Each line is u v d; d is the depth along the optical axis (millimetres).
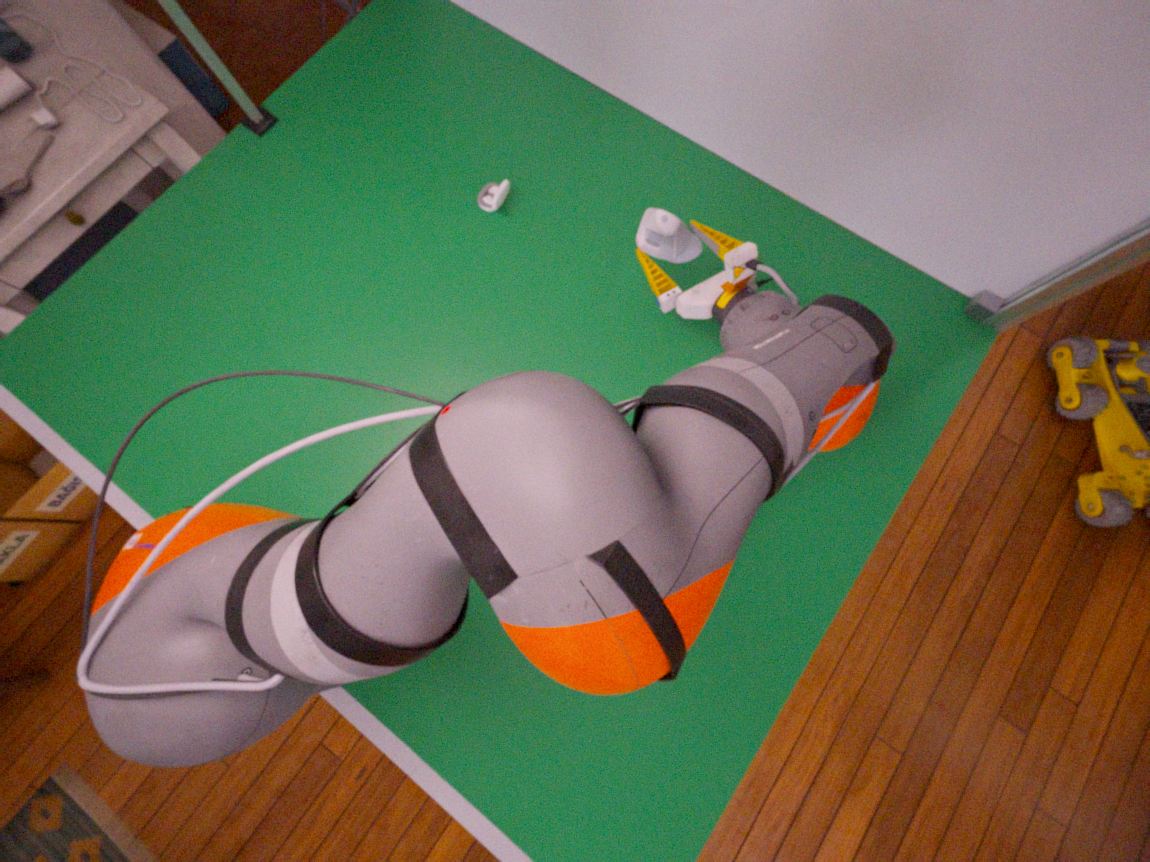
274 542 369
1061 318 1823
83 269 973
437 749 756
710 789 737
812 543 823
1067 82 610
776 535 827
